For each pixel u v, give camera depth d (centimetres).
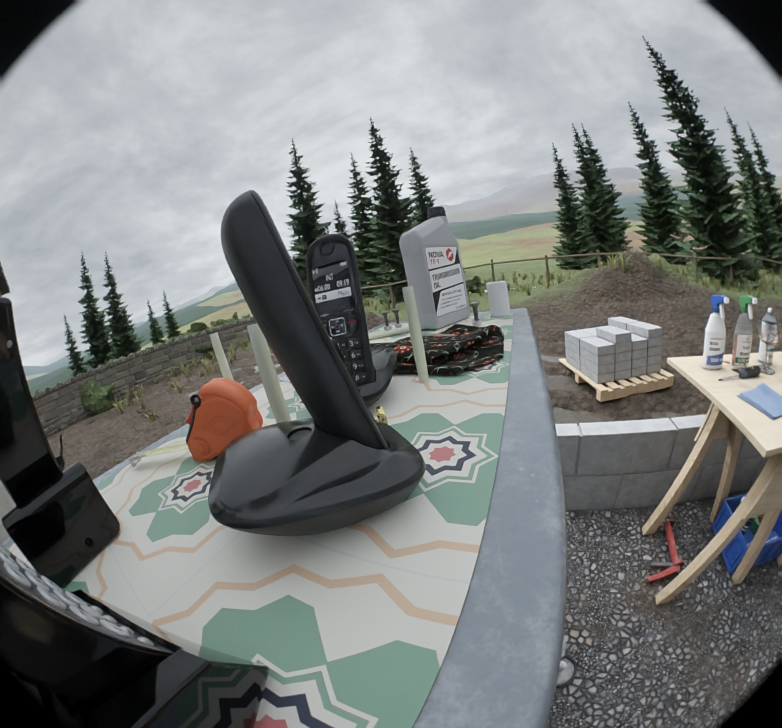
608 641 46.7
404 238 52.5
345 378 12.3
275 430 14.6
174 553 10.8
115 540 11.0
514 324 48.7
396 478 12.0
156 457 22.5
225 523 9.0
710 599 34.6
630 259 501.8
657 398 206.7
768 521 24.4
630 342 225.0
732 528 32.4
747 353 43.6
